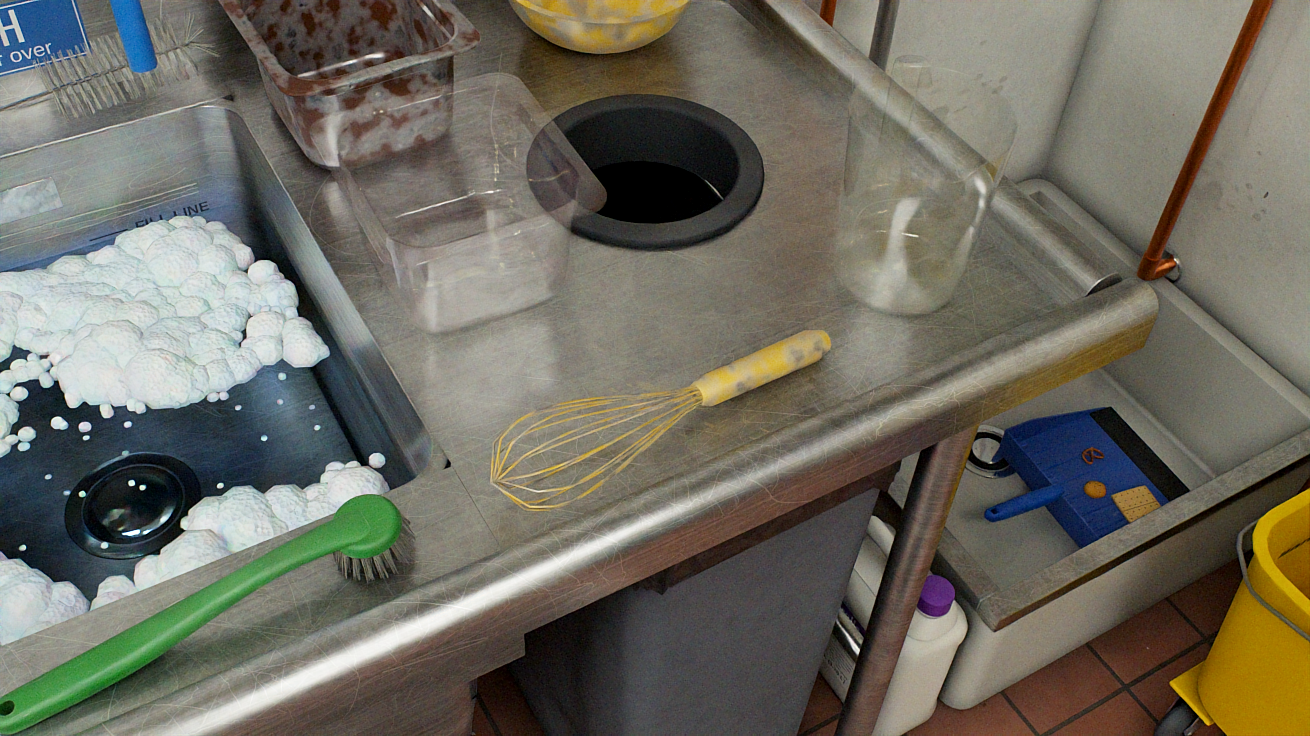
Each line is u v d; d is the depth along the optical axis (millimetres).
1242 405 1835
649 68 1167
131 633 730
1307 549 1553
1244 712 1528
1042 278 985
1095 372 2061
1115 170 1950
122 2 966
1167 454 1951
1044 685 1731
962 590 1548
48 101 1097
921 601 1478
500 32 1197
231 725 690
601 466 854
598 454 861
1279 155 1688
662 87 1148
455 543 808
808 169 1078
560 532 772
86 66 1096
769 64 1180
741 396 902
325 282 1017
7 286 1068
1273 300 1777
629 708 1226
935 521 1168
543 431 873
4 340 1053
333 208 1019
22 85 1079
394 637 723
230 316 1074
